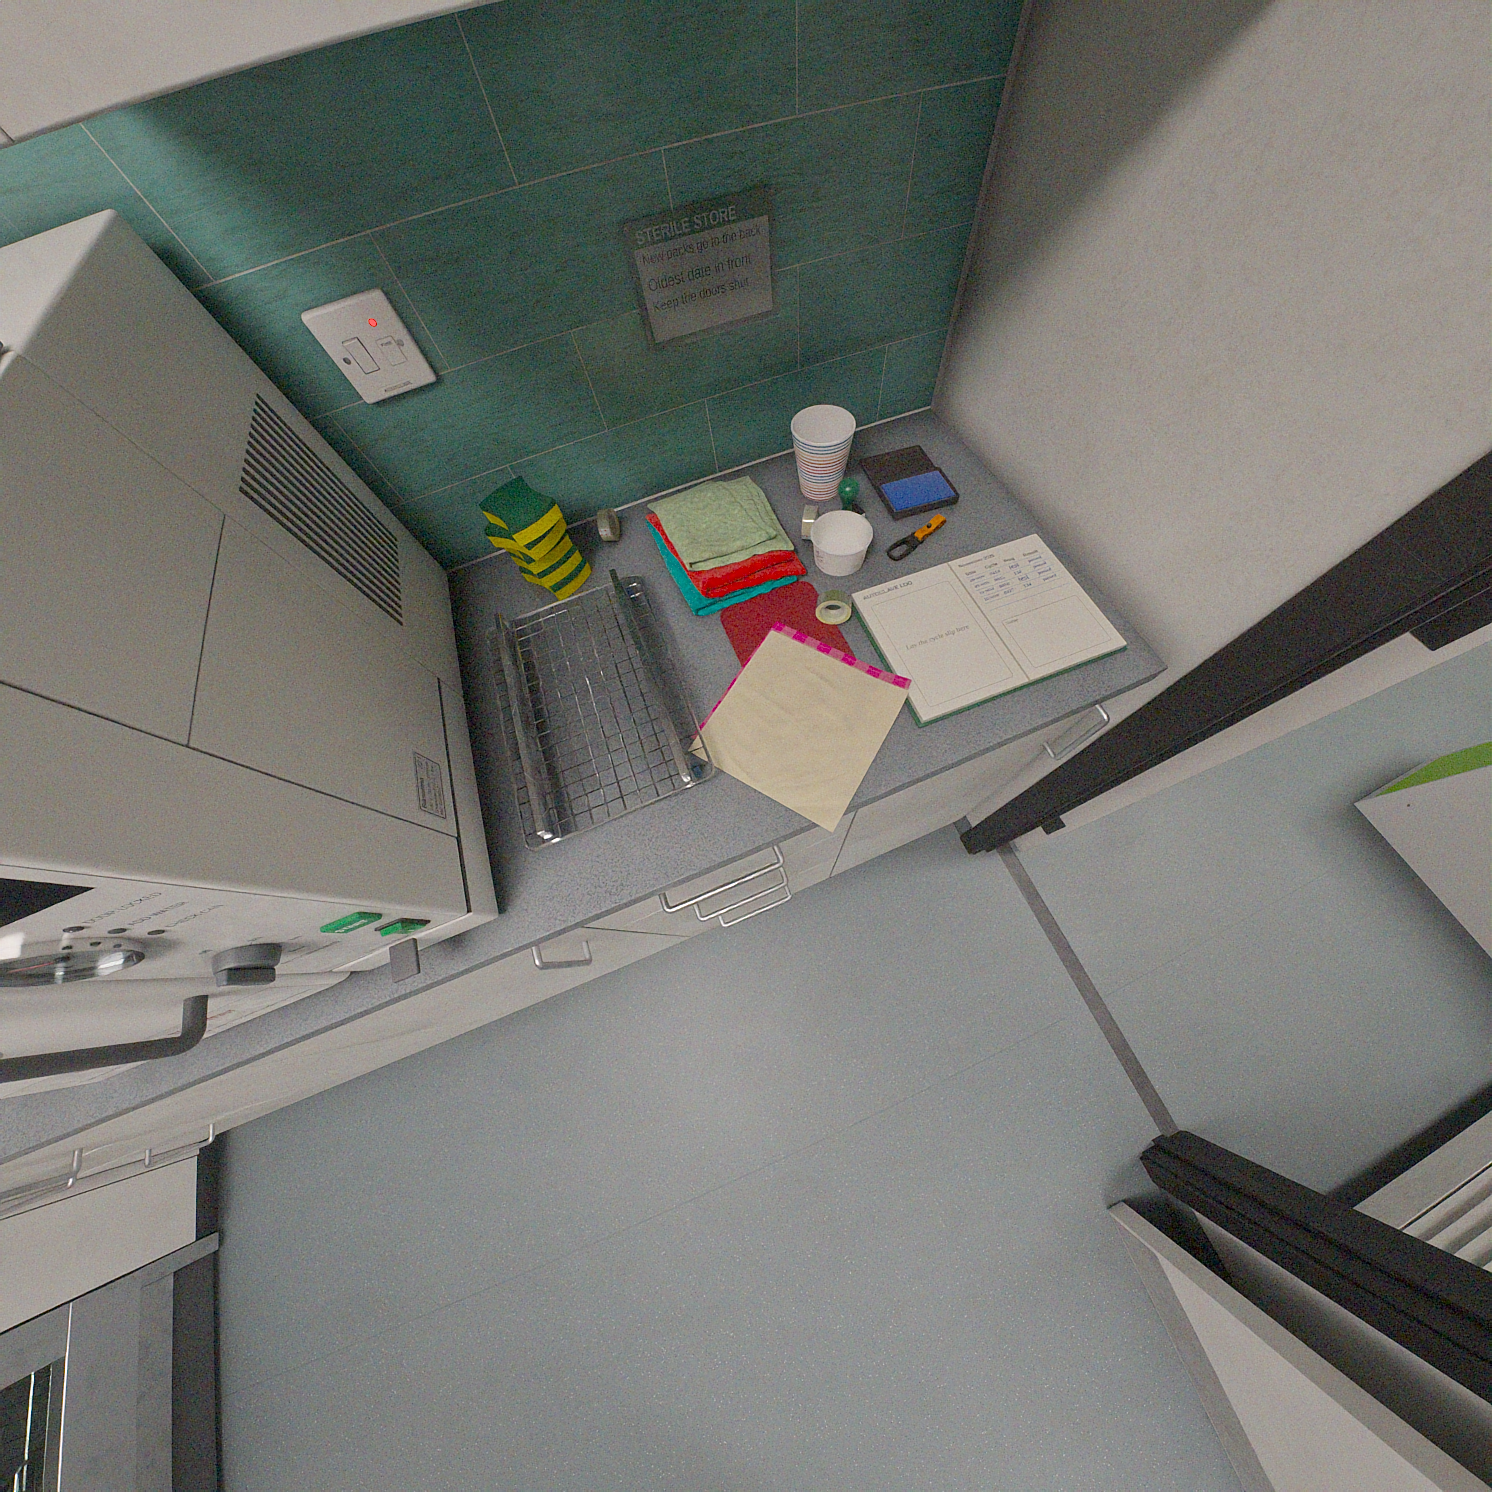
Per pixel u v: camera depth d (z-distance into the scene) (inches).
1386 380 12.80
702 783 21.68
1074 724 29.89
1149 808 55.66
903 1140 44.75
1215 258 15.22
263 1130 47.81
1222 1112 43.65
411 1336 40.60
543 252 17.87
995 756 28.40
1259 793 55.44
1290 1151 41.99
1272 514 16.75
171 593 10.66
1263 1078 44.44
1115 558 23.67
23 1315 30.17
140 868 8.22
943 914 52.66
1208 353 16.56
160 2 6.03
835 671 23.32
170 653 10.17
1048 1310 38.99
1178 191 15.34
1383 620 14.96
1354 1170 40.99
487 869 19.79
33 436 8.77
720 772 21.84
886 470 28.81
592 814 21.43
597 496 27.83
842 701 22.66
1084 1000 48.35
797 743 21.94
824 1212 42.90
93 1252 34.68
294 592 14.71
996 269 23.11
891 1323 39.40
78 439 9.63
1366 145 11.32
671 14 14.02
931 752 21.58
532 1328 40.53
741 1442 36.84
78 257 10.95
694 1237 42.70
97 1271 34.44
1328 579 15.63
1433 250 11.08
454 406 21.11
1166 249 16.38
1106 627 23.06
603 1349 39.73
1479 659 60.44
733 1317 40.21
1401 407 12.74
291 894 11.05
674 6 13.90
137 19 6.05
